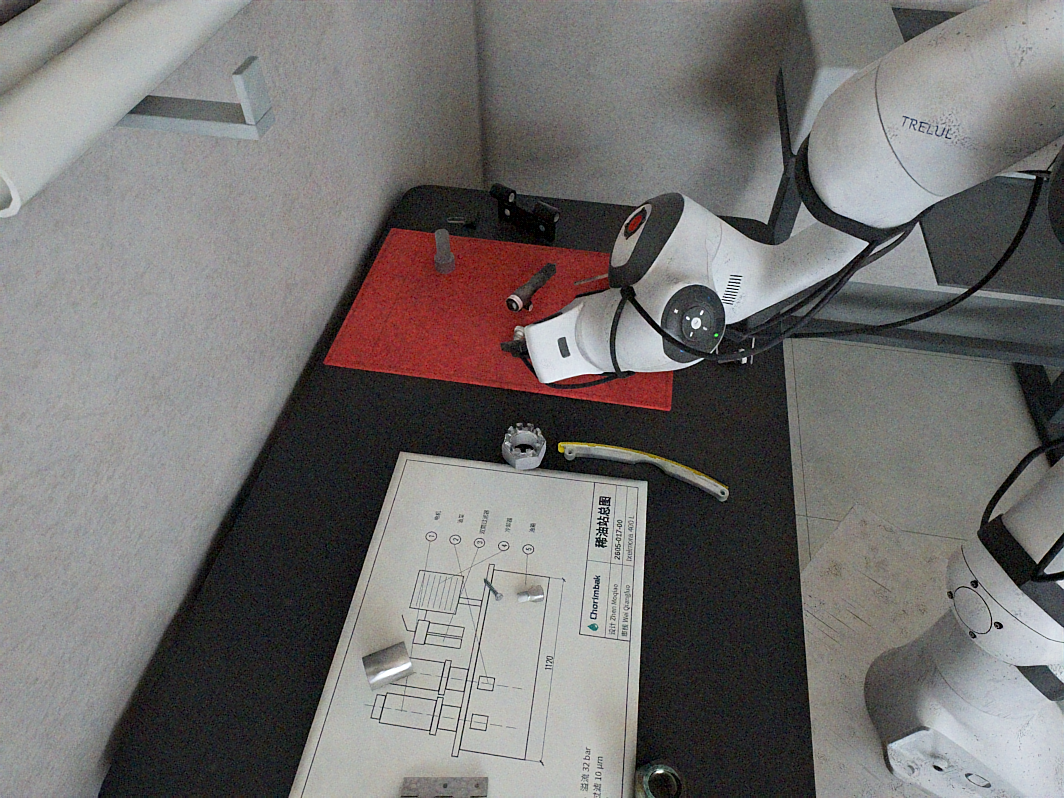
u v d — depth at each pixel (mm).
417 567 771
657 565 774
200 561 787
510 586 758
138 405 648
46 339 533
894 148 482
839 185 525
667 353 651
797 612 740
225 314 770
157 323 658
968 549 556
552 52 1665
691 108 1704
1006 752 700
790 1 1498
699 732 663
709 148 1770
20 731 559
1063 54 409
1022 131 439
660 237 678
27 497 535
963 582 549
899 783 767
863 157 499
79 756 632
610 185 1895
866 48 1204
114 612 653
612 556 781
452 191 1239
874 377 1962
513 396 932
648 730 664
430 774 639
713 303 651
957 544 1626
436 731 663
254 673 698
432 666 703
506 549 786
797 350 2029
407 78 1235
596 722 668
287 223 879
